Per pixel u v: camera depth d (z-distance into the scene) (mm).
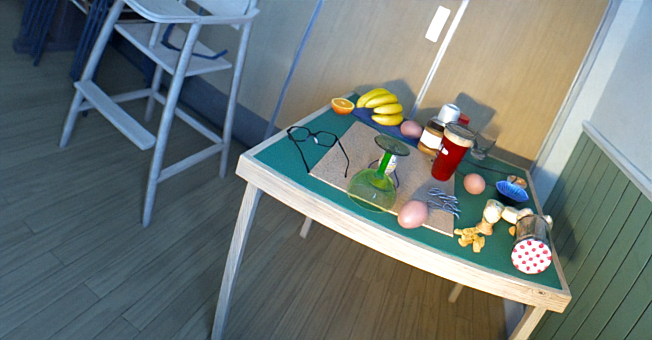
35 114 775
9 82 755
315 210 636
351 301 1079
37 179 599
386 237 648
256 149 675
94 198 738
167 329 559
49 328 314
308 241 1272
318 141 864
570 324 960
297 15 1679
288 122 1648
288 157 720
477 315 1300
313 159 771
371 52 1709
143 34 1007
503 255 754
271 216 1284
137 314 532
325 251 1270
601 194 1264
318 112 1027
